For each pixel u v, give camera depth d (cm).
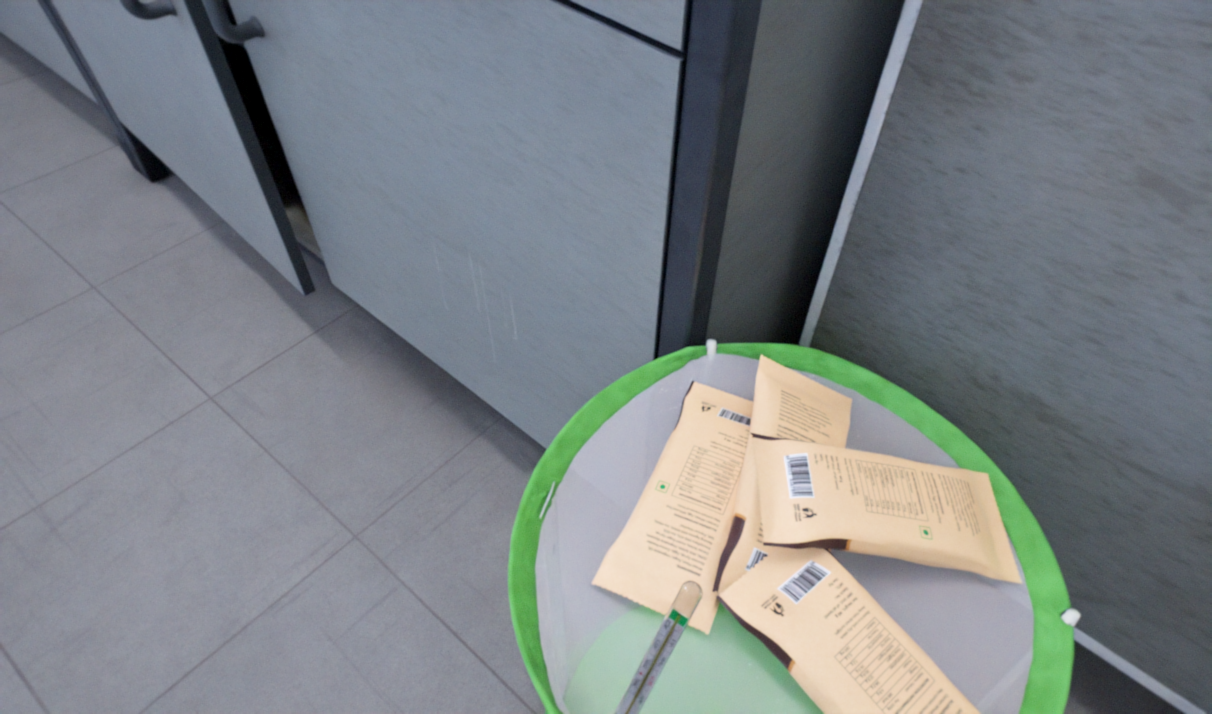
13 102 161.1
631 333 67.6
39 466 108.0
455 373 101.3
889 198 66.3
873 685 44.1
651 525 51.4
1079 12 49.8
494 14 55.6
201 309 126.8
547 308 75.0
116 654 92.4
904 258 68.7
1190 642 72.9
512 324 82.1
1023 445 72.1
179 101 101.9
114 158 150.9
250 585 97.7
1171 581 70.3
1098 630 79.5
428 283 90.4
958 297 67.5
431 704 89.3
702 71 46.2
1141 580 72.3
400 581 98.3
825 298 77.7
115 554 100.1
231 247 136.2
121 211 141.4
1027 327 64.8
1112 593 75.5
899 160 63.6
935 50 56.8
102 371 118.4
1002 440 73.4
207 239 137.3
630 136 53.4
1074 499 71.9
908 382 76.8
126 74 114.3
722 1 42.6
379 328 125.1
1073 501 72.1
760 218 68.4
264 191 97.6
